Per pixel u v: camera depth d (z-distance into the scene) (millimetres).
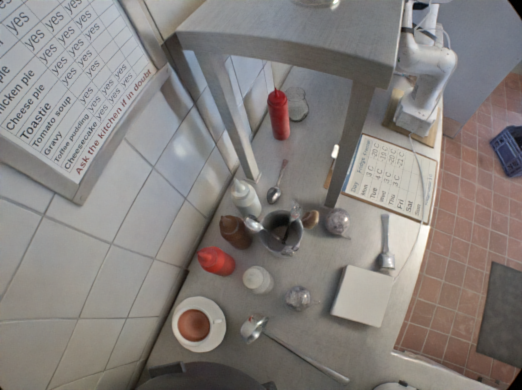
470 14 907
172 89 415
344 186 716
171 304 686
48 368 311
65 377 348
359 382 515
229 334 614
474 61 1078
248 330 537
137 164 404
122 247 434
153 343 647
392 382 488
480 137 1630
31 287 262
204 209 692
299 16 291
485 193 1463
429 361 935
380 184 701
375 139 757
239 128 543
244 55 323
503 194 1432
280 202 731
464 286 1275
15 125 196
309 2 293
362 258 637
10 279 235
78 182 299
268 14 301
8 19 160
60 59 214
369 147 750
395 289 591
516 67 1839
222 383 385
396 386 461
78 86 249
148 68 341
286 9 302
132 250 465
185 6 351
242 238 606
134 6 260
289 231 691
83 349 380
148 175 443
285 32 279
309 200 720
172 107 434
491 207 1419
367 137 764
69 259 319
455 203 1485
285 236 663
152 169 447
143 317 565
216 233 724
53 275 294
